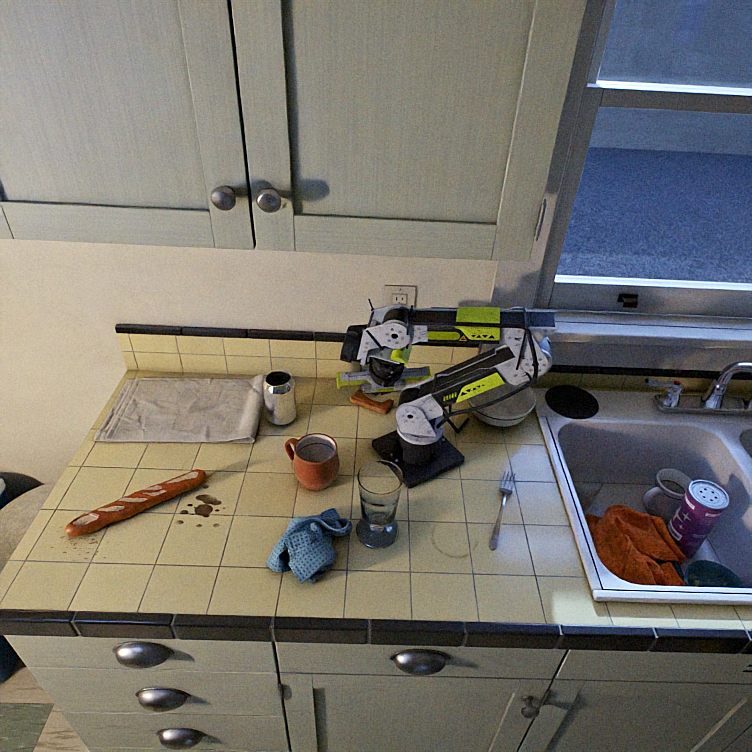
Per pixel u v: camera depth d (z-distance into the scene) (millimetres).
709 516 1129
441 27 677
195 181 792
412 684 1045
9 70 706
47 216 815
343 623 885
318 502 1078
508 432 1260
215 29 672
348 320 1301
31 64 702
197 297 1265
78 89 719
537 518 1072
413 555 994
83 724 1161
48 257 1205
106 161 775
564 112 1007
